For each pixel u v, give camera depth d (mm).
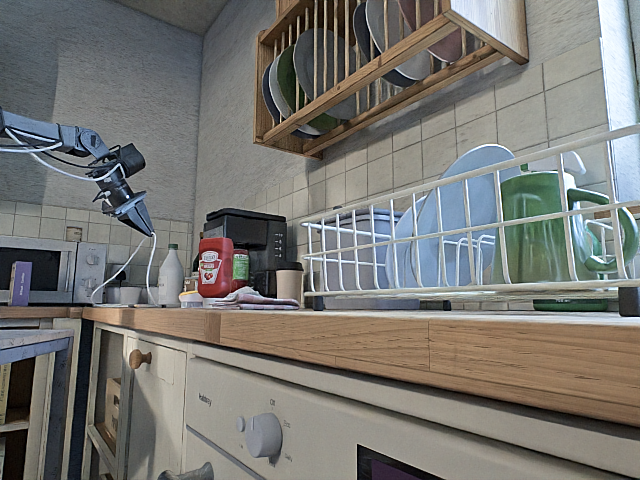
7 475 1613
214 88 2396
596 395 171
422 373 243
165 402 777
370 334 281
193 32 2614
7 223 1941
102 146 1011
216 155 2271
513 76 878
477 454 238
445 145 1005
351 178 1287
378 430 301
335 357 309
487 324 213
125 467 954
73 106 2170
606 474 198
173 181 2434
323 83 1167
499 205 344
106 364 1486
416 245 413
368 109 1149
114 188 1035
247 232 1360
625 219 324
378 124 1222
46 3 2152
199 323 541
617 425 193
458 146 974
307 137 1309
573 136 769
